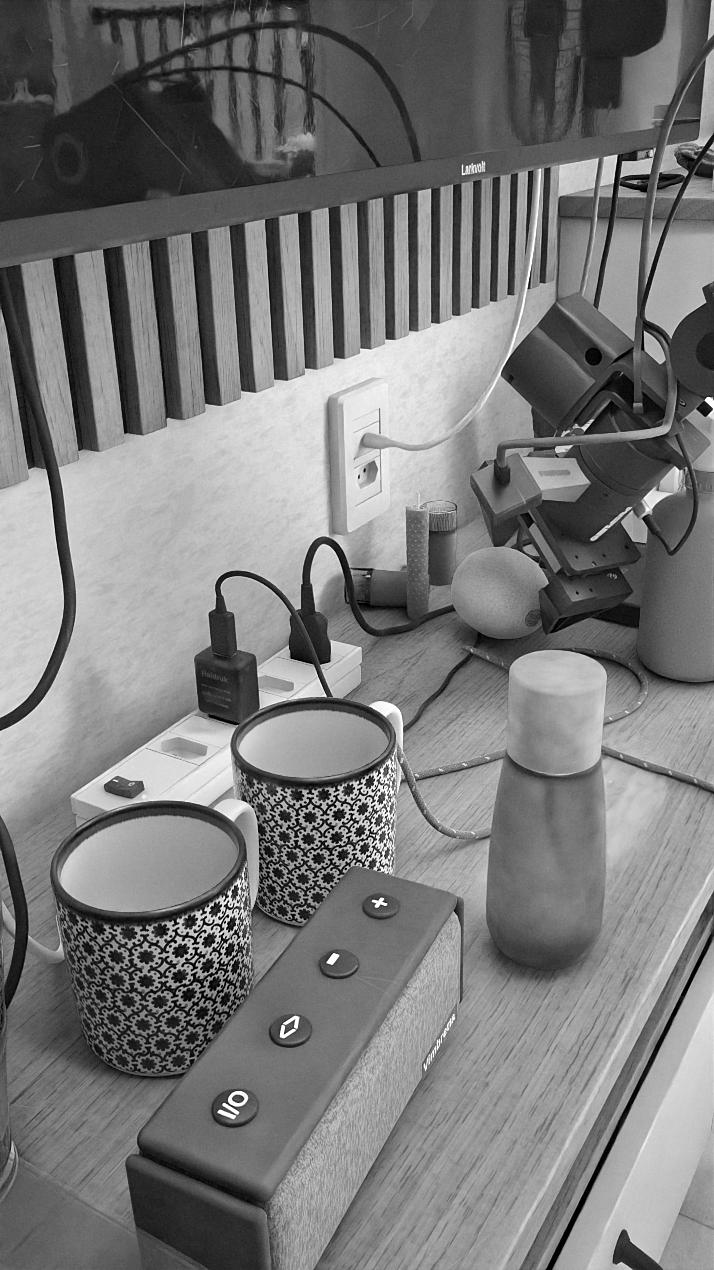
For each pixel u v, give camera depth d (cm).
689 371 72.3
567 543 81.7
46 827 72.4
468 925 62.7
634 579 99.5
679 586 83.5
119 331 70.1
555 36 76.2
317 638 83.9
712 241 119.8
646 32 89.9
